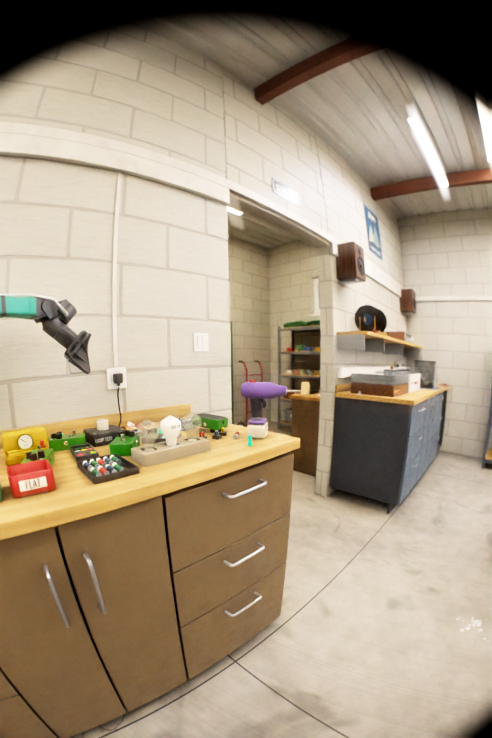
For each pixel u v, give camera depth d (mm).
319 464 2503
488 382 2863
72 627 541
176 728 670
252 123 1419
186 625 775
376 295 2796
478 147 1380
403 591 1257
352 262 2065
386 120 1492
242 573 907
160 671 729
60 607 487
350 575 1467
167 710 744
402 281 3440
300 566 1602
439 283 3122
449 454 3301
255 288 5085
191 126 1157
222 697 809
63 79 679
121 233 1077
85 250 997
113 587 608
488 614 911
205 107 1179
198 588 786
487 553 1355
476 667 670
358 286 2486
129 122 952
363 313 2348
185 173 1173
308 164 1841
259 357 5362
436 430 2797
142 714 716
